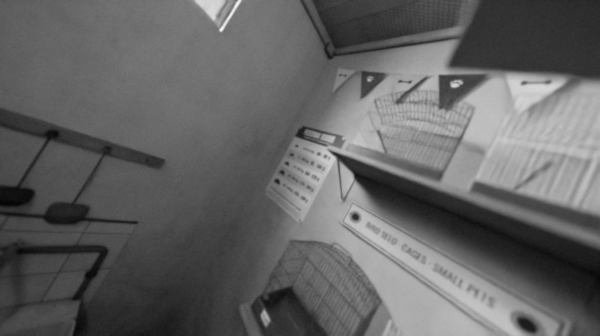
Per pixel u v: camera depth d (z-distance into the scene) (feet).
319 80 4.414
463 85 2.344
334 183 3.028
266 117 3.841
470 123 2.188
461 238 1.854
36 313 2.259
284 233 3.262
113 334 3.198
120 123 2.343
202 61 2.722
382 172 1.807
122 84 2.237
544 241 1.222
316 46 4.110
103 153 2.330
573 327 1.321
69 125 2.062
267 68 3.477
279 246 3.218
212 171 3.426
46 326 2.223
